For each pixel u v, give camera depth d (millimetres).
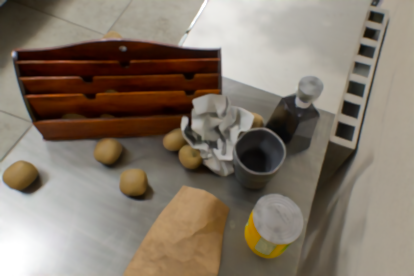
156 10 2228
